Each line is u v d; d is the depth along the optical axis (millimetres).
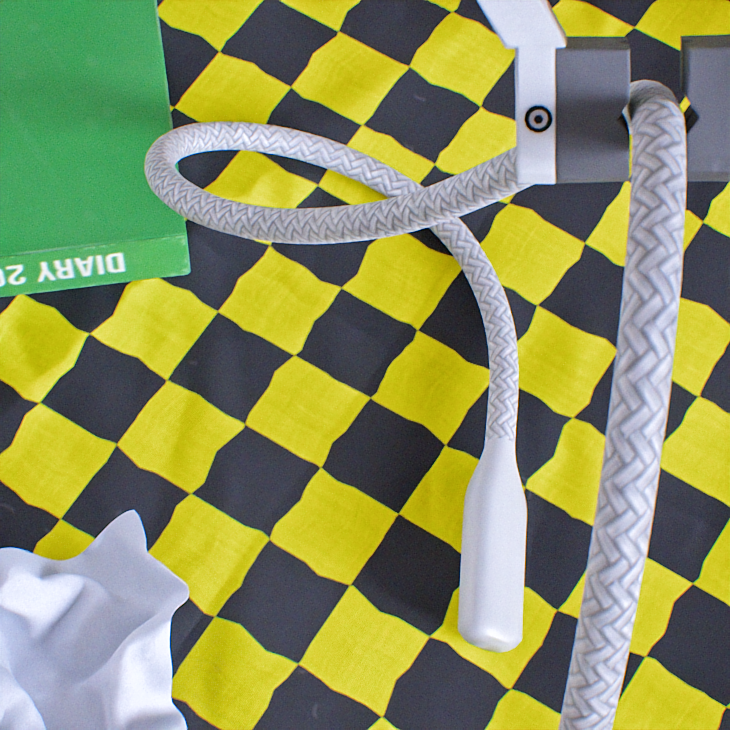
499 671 466
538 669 466
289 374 500
